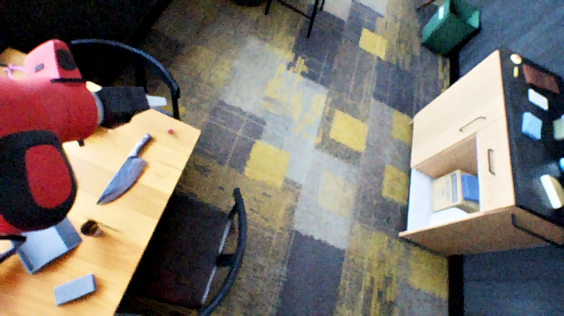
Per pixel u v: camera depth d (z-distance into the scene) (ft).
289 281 5.641
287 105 7.250
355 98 7.978
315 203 6.433
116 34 5.814
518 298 5.066
